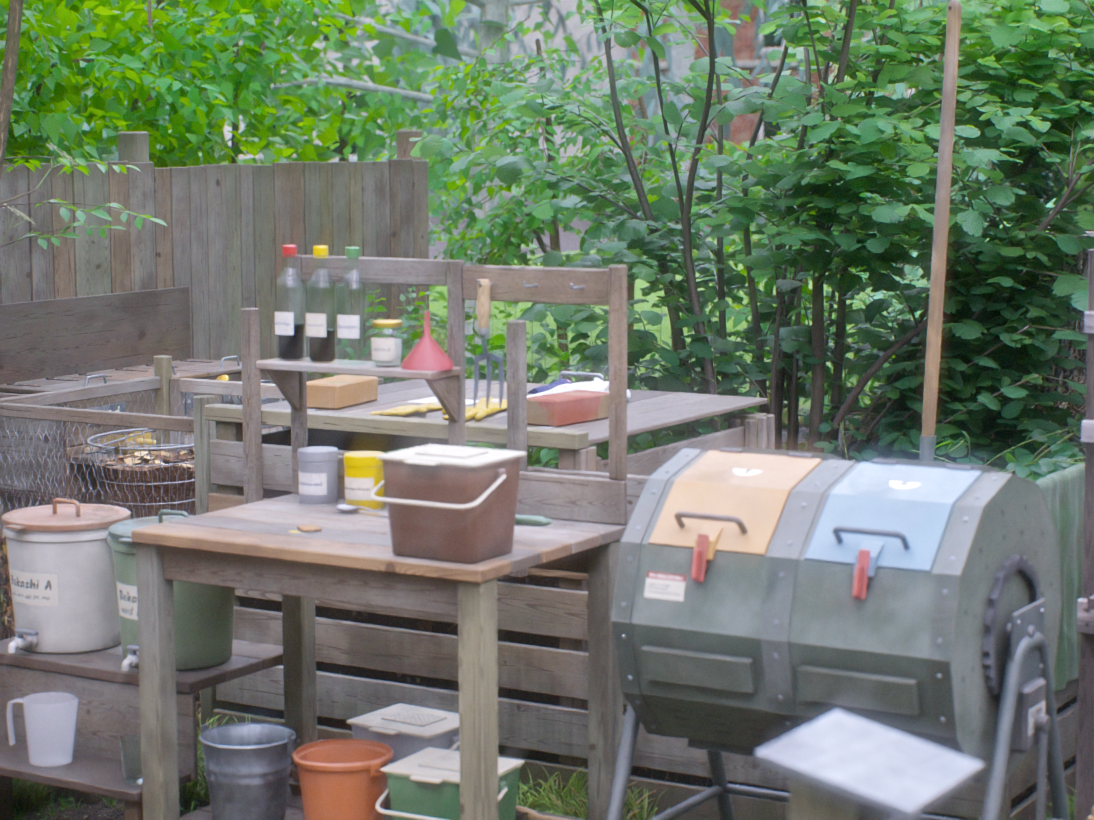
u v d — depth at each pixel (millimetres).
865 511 4437
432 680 6113
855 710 4392
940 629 4262
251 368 6131
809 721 4468
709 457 4759
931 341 5793
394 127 16318
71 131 9109
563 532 5077
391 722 5339
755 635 4449
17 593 5636
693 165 8583
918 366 8333
